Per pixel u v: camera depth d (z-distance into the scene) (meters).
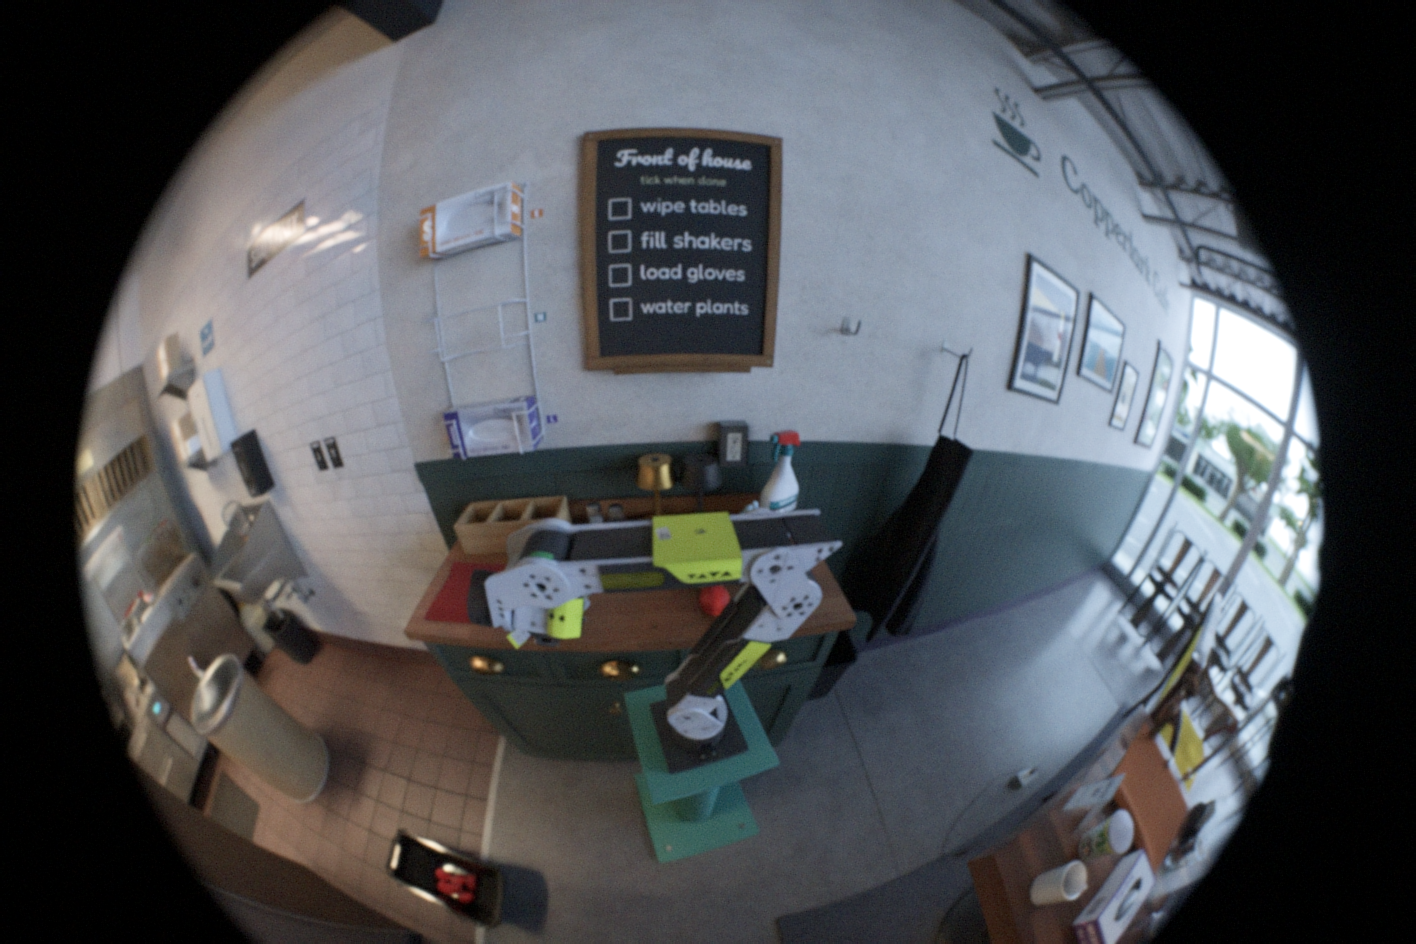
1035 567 1.524
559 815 0.918
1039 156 0.373
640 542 0.314
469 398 0.768
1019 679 1.275
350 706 1.040
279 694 0.871
